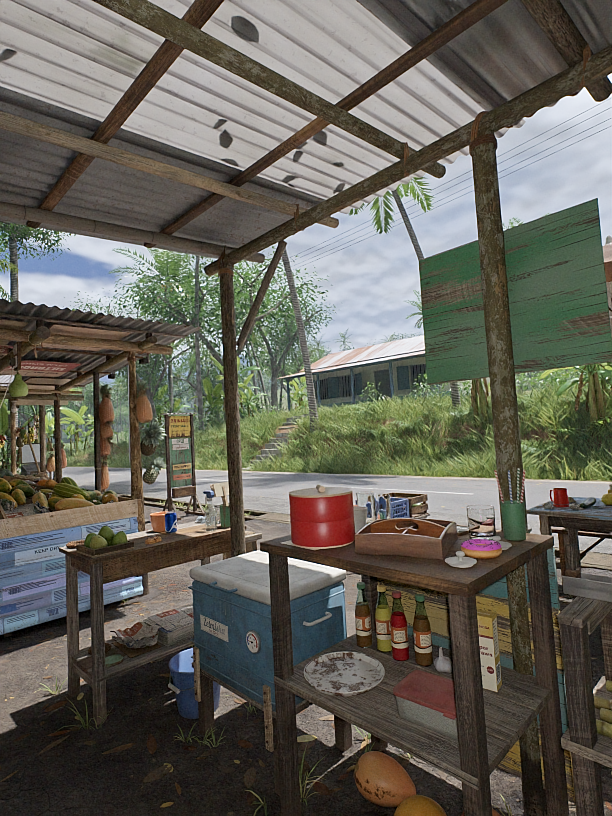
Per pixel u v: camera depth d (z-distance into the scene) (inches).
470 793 41.65
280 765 59.91
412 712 50.01
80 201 82.39
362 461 540.39
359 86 59.44
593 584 43.97
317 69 56.52
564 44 51.56
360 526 62.33
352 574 162.17
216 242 107.29
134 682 96.76
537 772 56.88
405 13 49.36
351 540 57.97
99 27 47.12
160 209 87.76
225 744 75.53
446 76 60.20
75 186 76.63
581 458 416.55
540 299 59.84
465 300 67.14
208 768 70.22
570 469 387.98
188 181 72.23
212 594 75.07
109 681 97.74
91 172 72.81
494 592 61.15
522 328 61.43
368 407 658.61
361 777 61.16
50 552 130.89
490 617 55.01
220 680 73.70
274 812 61.32
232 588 71.17
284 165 77.32
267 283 98.57
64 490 155.47
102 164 71.01
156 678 97.91
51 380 213.05
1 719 86.03
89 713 86.41
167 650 93.13
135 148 68.21
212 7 44.71
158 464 157.91
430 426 571.06
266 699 64.45
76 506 140.56
